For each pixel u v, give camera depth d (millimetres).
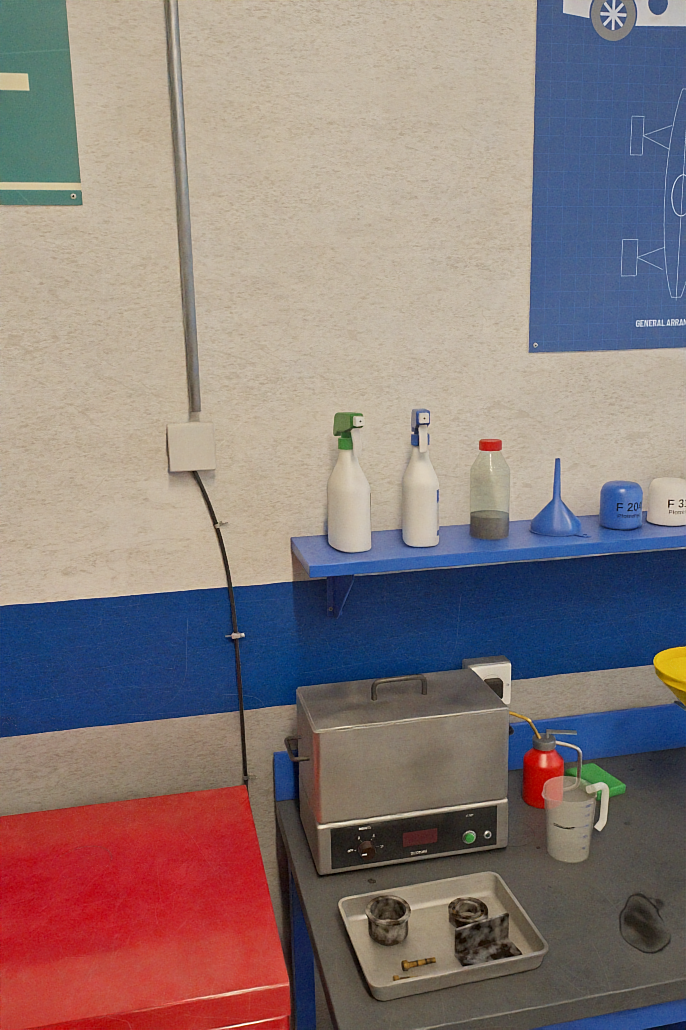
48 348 1495
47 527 1557
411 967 1288
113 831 1522
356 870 1518
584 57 1578
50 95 1413
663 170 1653
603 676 1863
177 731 1689
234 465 1604
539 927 1368
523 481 1730
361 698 1543
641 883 1467
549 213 1625
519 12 1541
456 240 1602
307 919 1410
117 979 1181
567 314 1673
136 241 1489
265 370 1579
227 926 1279
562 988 1244
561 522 1613
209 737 1705
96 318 1501
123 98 1439
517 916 1363
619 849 1560
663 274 1697
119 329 1513
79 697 1634
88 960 1218
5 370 1488
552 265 1647
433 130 1553
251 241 1528
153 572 1614
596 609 1825
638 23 1585
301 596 1684
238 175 1500
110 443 1549
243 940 1250
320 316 1580
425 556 1504
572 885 1466
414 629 1748
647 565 1828
